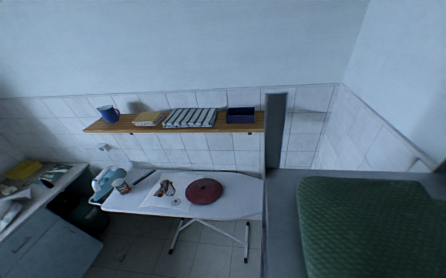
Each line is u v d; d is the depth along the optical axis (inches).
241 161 48.82
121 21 29.82
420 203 9.87
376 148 21.84
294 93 33.96
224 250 62.99
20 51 35.89
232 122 33.65
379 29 22.30
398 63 19.17
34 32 32.97
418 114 16.71
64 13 30.18
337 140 32.76
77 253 56.40
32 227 45.19
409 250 8.01
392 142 19.27
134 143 49.62
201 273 57.96
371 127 22.85
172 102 38.89
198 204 41.70
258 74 32.79
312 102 34.69
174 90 37.04
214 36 29.51
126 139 48.94
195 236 68.04
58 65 36.86
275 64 31.23
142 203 43.80
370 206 9.81
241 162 49.10
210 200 42.10
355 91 27.51
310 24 26.79
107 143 51.17
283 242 10.30
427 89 15.87
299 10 25.87
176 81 35.83
